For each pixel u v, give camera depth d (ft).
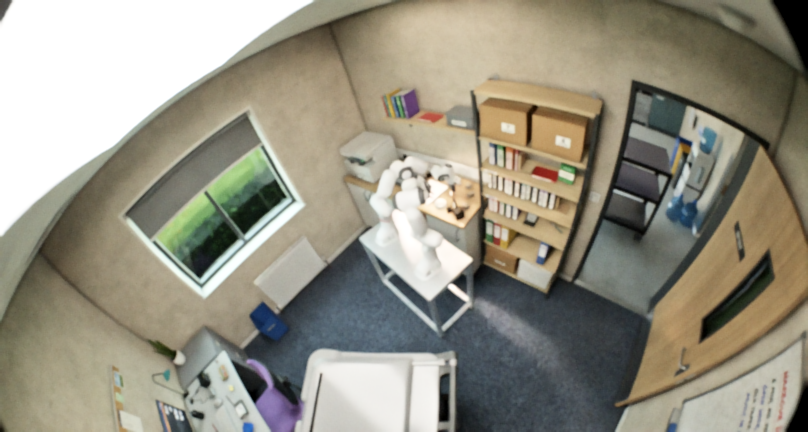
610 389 5.027
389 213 6.737
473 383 6.677
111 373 3.322
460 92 6.281
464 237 7.458
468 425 5.844
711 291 2.521
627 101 3.423
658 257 6.957
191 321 7.227
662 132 11.471
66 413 1.250
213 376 5.980
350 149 9.176
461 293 8.375
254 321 8.882
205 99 5.559
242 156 7.273
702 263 3.218
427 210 7.853
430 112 7.399
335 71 8.186
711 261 2.825
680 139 8.320
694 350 2.381
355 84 8.722
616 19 2.519
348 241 11.728
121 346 4.455
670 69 2.307
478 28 4.620
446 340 7.855
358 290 10.038
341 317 9.378
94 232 4.074
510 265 8.215
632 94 3.235
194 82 3.398
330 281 10.670
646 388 3.504
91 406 2.029
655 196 6.411
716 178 5.109
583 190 4.582
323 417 3.696
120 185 4.461
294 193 9.179
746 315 1.240
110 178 4.165
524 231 6.729
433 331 8.184
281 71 6.854
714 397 1.376
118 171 4.308
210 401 5.394
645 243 7.567
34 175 0.302
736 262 1.877
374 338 8.511
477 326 7.888
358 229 11.979
